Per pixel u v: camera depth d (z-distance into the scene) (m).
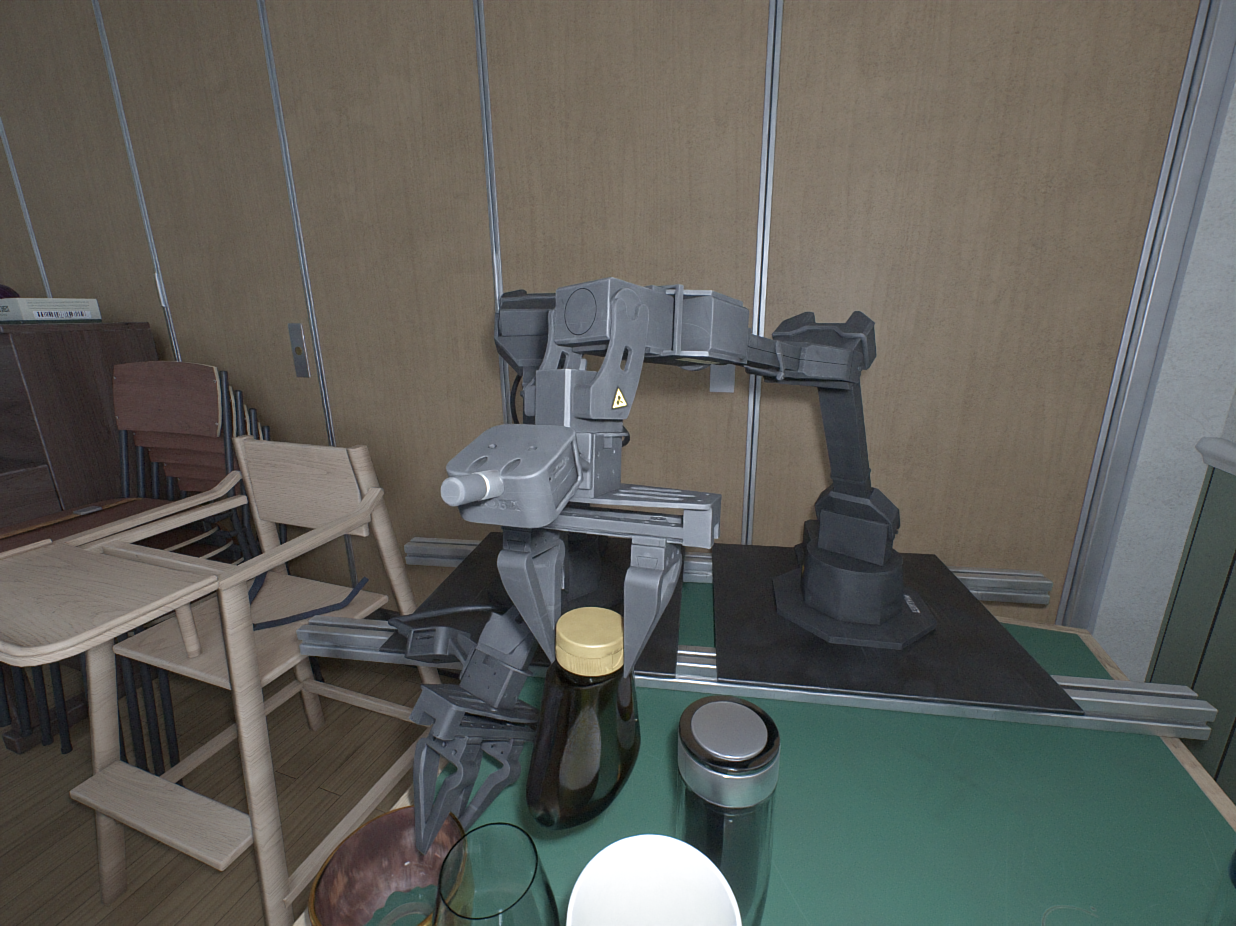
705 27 1.032
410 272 1.401
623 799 0.519
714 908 0.300
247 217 1.542
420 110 1.276
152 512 1.077
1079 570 1.037
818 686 0.602
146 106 1.565
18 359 1.410
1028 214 0.937
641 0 1.057
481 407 1.433
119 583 0.796
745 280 1.124
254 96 1.427
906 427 1.090
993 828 0.485
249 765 0.872
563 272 1.257
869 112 0.978
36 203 1.847
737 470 1.235
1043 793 0.519
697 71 1.055
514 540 0.321
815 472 1.176
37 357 1.444
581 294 0.301
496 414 1.422
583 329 0.301
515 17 1.147
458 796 0.418
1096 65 0.860
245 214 1.541
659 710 0.634
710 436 1.237
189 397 1.435
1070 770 0.544
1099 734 0.589
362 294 1.472
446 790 0.405
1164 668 0.966
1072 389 0.980
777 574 0.858
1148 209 0.882
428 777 0.425
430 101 1.261
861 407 0.609
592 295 0.295
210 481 1.654
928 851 0.465
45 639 0.659
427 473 1.556
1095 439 0.987
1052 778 0.535
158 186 1.630
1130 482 0.950
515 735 0.469
